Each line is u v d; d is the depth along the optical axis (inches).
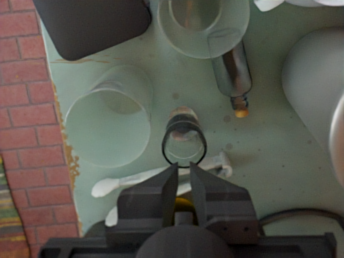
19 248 54.36
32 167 51.70
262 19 12.71
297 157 13.93
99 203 14.38
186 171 13.02
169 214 7.75
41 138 50.63
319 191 14.27
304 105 10.27
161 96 13.36
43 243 54.68
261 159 13.95
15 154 51.20
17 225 53.45
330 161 8.12
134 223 6.68
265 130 13.67
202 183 7.16
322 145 9.19
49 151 51.14
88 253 6.46
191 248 5.29
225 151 13.87
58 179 52.09
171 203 8.05
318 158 13.94
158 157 13.92
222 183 7.12
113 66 13.09
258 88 13.29
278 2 9.54
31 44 47.59
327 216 14.19
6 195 52.30
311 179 14.15
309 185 14.21
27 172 51.87
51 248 6.45
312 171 14.07
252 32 12.81
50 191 52.58
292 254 6.30
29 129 50.33
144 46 12.92
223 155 13.52
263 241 6.46
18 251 54.48
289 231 14.69
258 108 13.47
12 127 50.35
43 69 48.37
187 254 5.16
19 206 53.12
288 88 12.13
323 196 14.32
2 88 48.95
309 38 12.16
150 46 12.92
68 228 53.99
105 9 10.52
